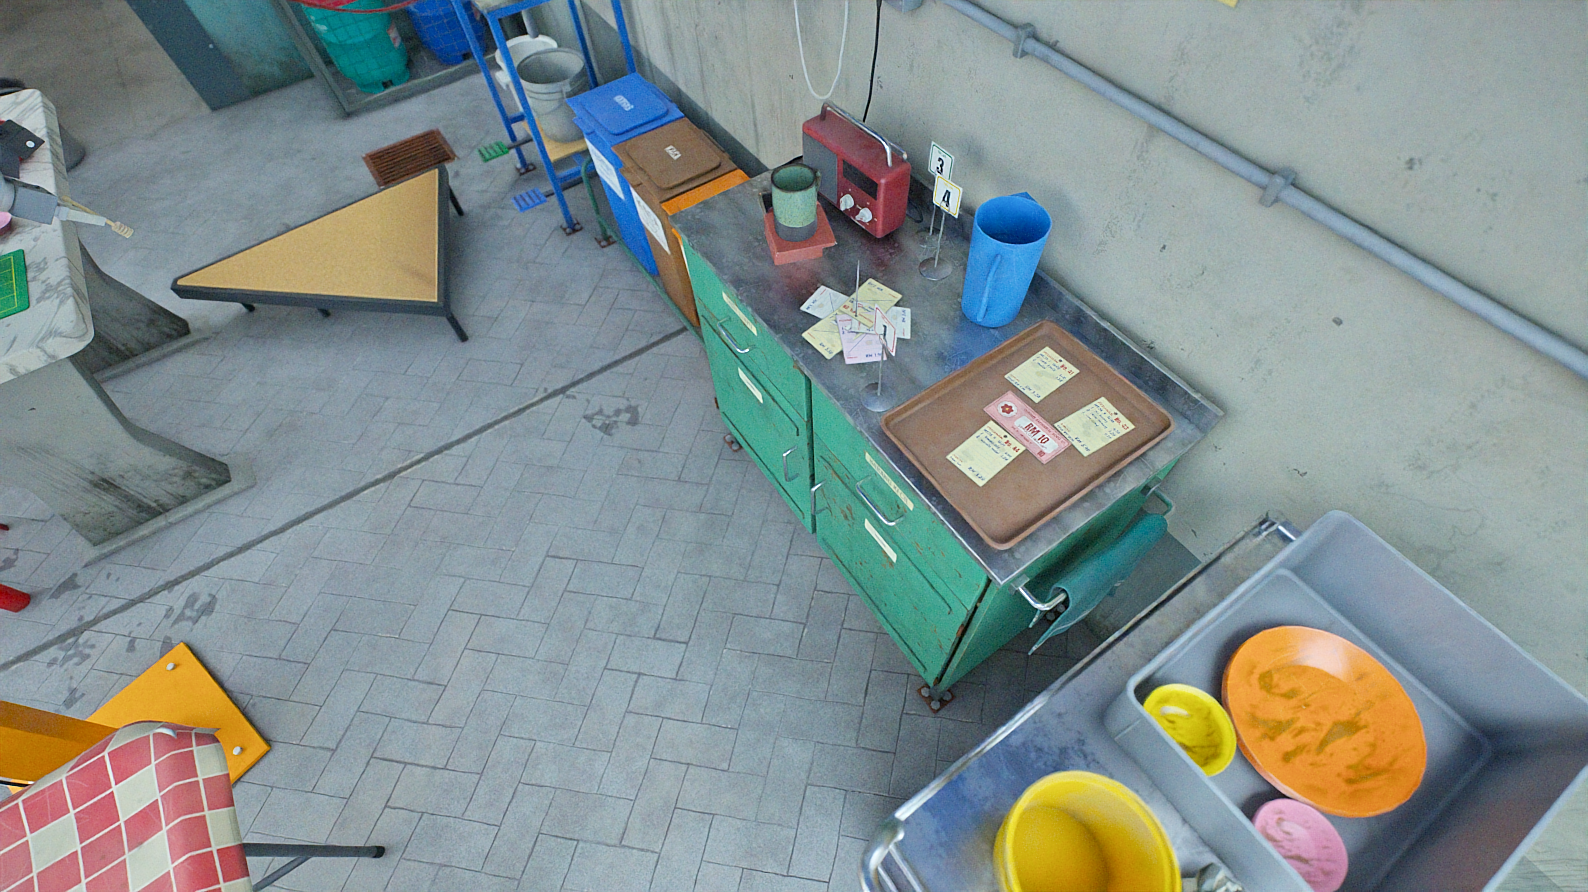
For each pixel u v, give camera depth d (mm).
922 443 1158
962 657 1426
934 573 1252
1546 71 645
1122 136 1043
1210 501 1263
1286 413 1046
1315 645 939
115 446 1901
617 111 2189
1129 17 944
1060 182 1184
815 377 1244
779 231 1286
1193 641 975
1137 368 1206
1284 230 914
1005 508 1088
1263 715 907
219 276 2409
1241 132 898
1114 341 1219
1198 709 897
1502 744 876
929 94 1342
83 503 1958
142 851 980
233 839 1017
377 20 3155
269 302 2385
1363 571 929
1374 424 943
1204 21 868
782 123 1867
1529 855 1078
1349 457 997
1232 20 842
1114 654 975
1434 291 808
